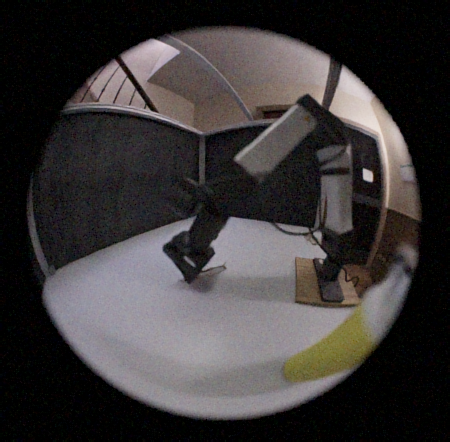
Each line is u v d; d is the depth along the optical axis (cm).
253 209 88.6
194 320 17.8
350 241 16.4
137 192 54.9
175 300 22.2
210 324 17.1
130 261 34.1
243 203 91.0
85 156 21.7
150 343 10.5
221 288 27.0
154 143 55.6
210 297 24.1
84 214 28.5
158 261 36.8
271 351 10.5
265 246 48.4
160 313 17.9
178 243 23.5
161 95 96.2
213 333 15.2
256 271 33.1
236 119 140.7
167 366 7.1
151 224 66.9
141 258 37.1
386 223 53.7
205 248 23.7
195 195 19.1
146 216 62.7
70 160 14.2
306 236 54.0
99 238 36.8
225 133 80.8
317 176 58.7
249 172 16.2
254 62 46.6
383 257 50.4
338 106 50.7
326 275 21.5
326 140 12.7
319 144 15.9
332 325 10.6
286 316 17.2
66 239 18.8
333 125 9.6
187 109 153.1
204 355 10.6
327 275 21.2
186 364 8.4
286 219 77.9
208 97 141.7
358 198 86.2
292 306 19.3
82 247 27.2
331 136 11.2
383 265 42.3
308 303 18.1
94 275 21.3
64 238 17.7
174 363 8.1
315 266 28.7
